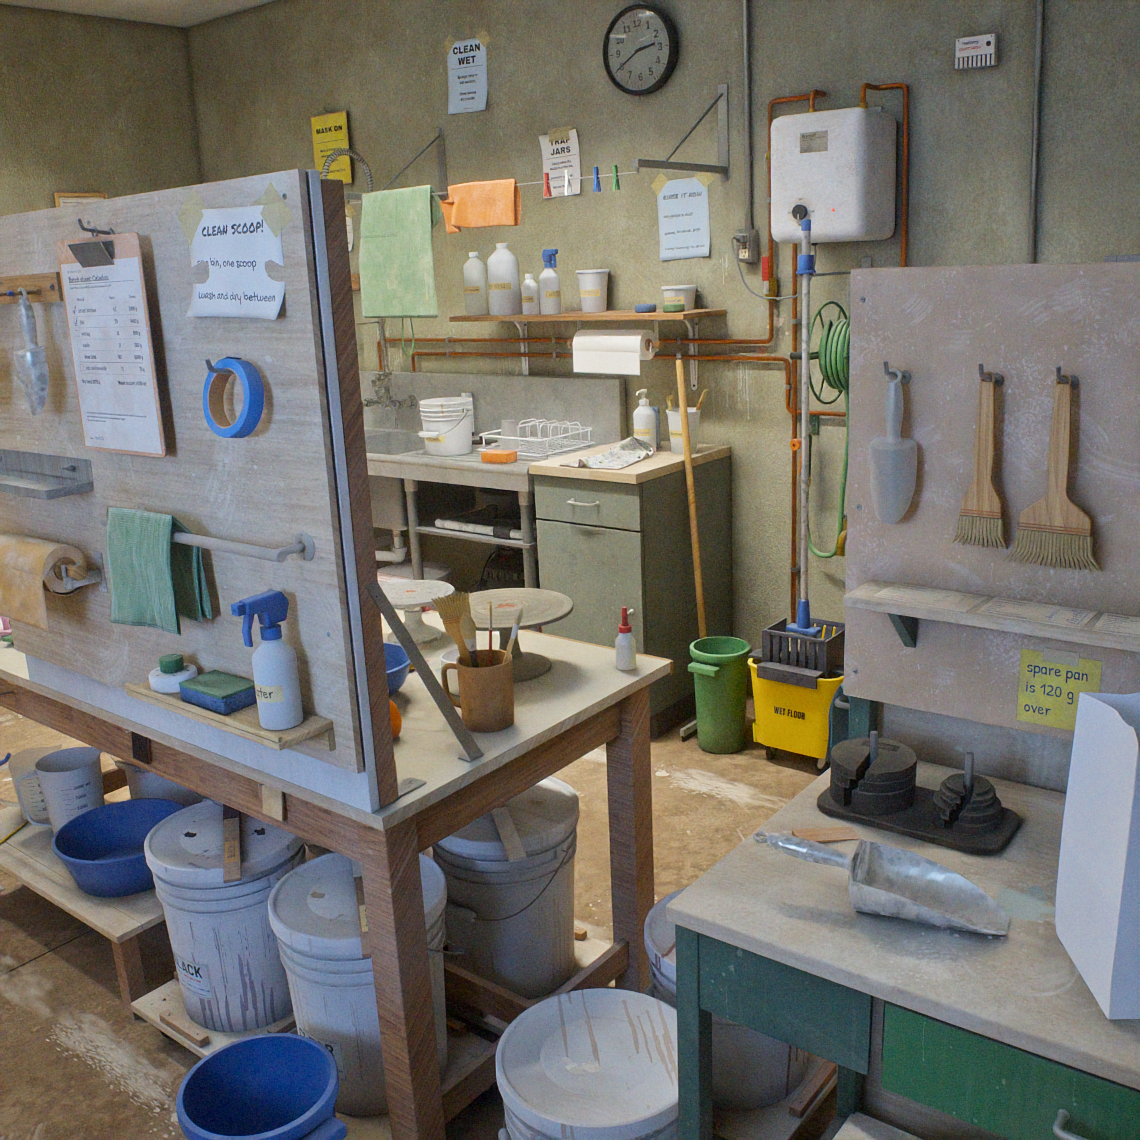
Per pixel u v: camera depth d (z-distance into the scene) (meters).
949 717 1.597
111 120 4.870
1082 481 1.344
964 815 1.376
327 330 1.412
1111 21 2.827
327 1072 1.752
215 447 1.580
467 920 2.166
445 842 2.158
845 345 3.199
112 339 1.631
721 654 3.620
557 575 3.701
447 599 1.845
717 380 3.804
